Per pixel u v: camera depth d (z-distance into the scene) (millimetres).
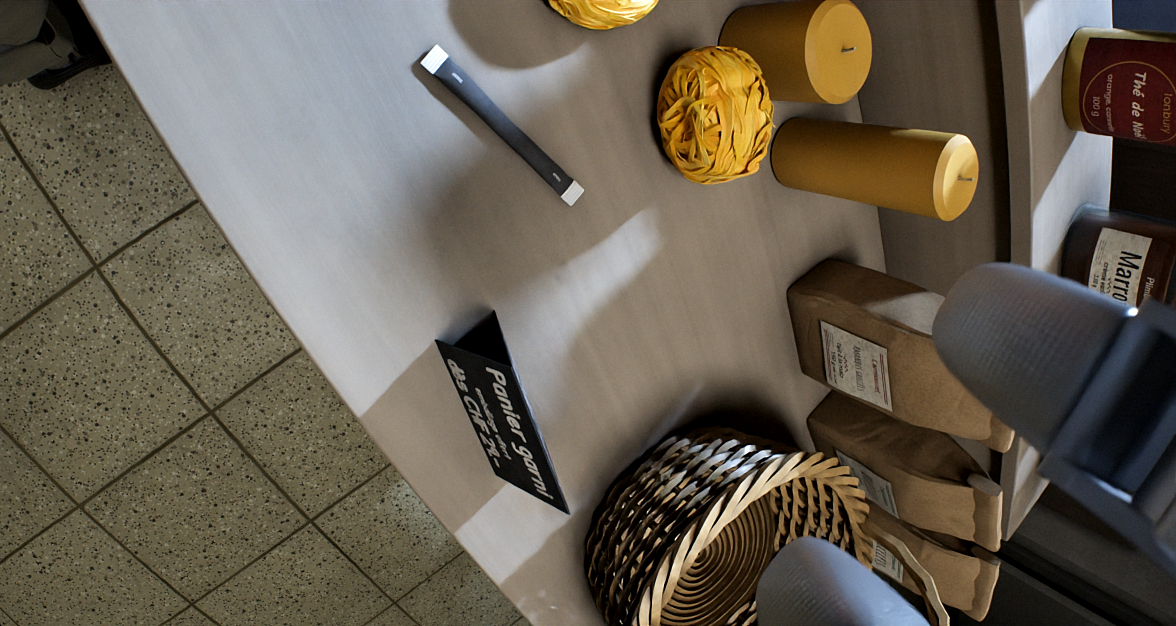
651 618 342
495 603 1417
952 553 487
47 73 664
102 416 864
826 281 448
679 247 398
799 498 494
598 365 391
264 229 267
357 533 1173
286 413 1035
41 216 746
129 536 930
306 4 248
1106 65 322
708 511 347
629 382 409
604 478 423
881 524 544
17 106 688
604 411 405
